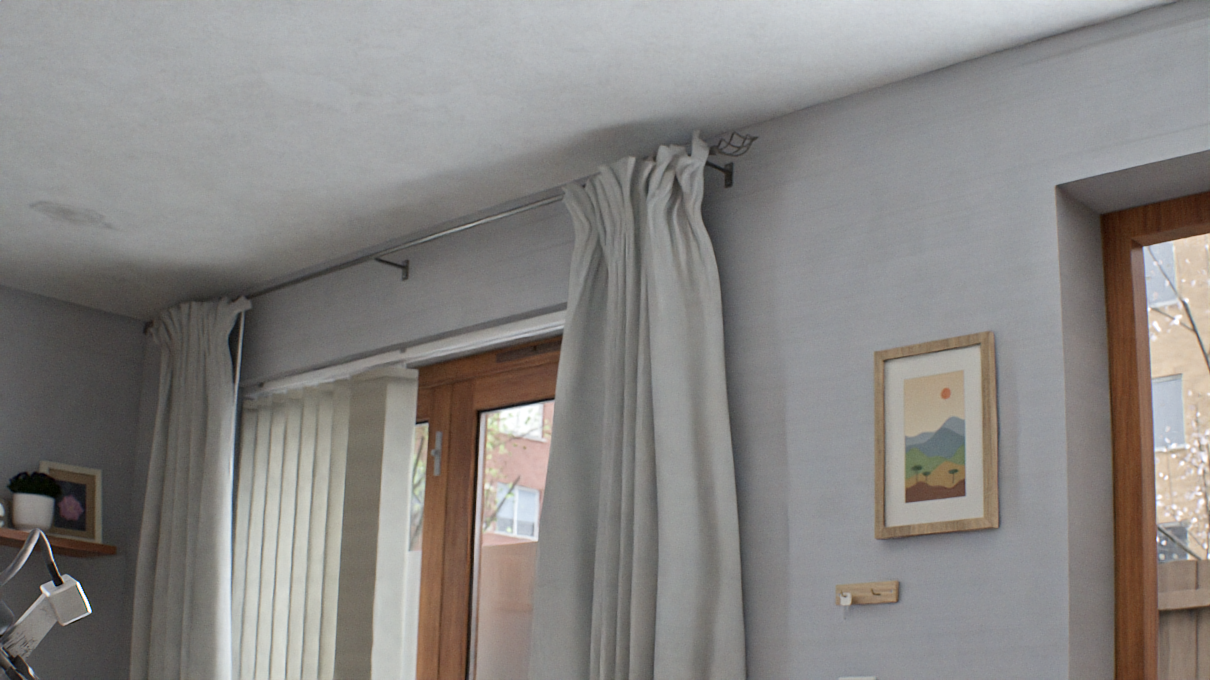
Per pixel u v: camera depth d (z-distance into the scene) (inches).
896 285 116.22
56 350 189.78
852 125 122.32
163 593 172.89
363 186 148.14
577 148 136.99
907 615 109.51
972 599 105.91
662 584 118.90
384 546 157.29
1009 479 105.80
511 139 135.38
